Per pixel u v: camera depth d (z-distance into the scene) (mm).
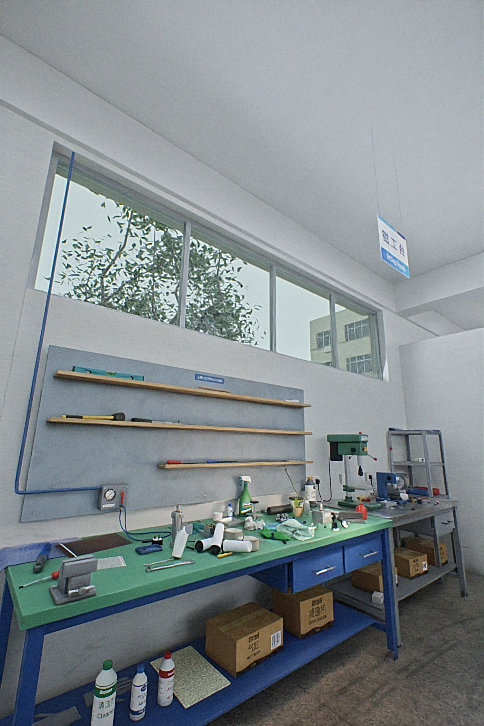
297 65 2013
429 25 1809
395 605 2255
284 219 3308
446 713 1663
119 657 1756
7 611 1435
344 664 2019
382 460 3775
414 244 3767
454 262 4098
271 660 1764
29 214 1854
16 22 1834
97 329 1983
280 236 3217
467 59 1963
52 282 1836
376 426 3821
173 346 2295
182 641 1981
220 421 2383
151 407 2067
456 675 1943
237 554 1507
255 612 1944
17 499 1598
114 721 1360
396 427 4120
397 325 4653
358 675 1925
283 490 2657
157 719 1374
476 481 3621
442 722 1608
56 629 1021
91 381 1867
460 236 3607
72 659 1626
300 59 1981
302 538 1767
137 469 1945
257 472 2519
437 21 1791
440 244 3757
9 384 1658
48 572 1258
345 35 1861
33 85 1950
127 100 2241
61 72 2079
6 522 1556
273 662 1748
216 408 2380
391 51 1931
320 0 1716
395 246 2301
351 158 2657
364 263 4181
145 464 1980
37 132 1961
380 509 2653
